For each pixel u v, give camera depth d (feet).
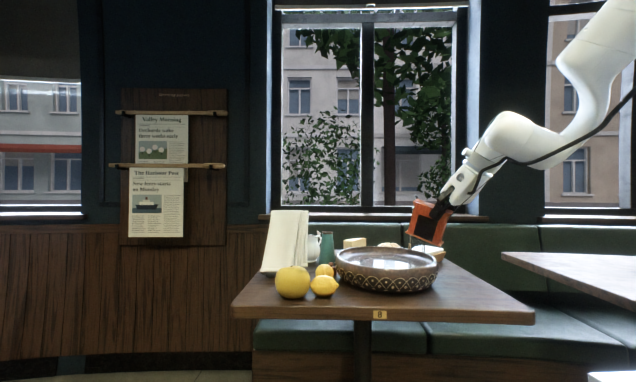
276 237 2.995
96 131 5.345
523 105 5.195
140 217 5.002
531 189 5.176
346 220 5.236
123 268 5.298
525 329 3.796
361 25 5.794
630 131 5.652
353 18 5.767
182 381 4.965
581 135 1.688
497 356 3.615
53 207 5.845
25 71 5.605
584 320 4.172
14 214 5.357
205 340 5.254
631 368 3.653
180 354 5.250
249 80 5.299
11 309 5.327
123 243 5.260
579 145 1.703
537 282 4.700
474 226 4.888
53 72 5.596
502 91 5.205
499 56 5.213
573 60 1.554
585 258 3.813
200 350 5.254
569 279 2.984
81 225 5.308
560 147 1.722
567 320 4.119
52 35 5.603
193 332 5.260
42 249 5.329
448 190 2.329
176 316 5.269
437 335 3.633
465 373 3.674
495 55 5.215
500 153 2.092
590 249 4.782
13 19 5.622
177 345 5.263
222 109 5.250
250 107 5.293
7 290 5.332
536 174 5.178
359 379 3.036
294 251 2.885
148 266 5.289
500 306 2.173
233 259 5.260
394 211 5.710
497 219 5.182
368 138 5.735
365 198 5.724
